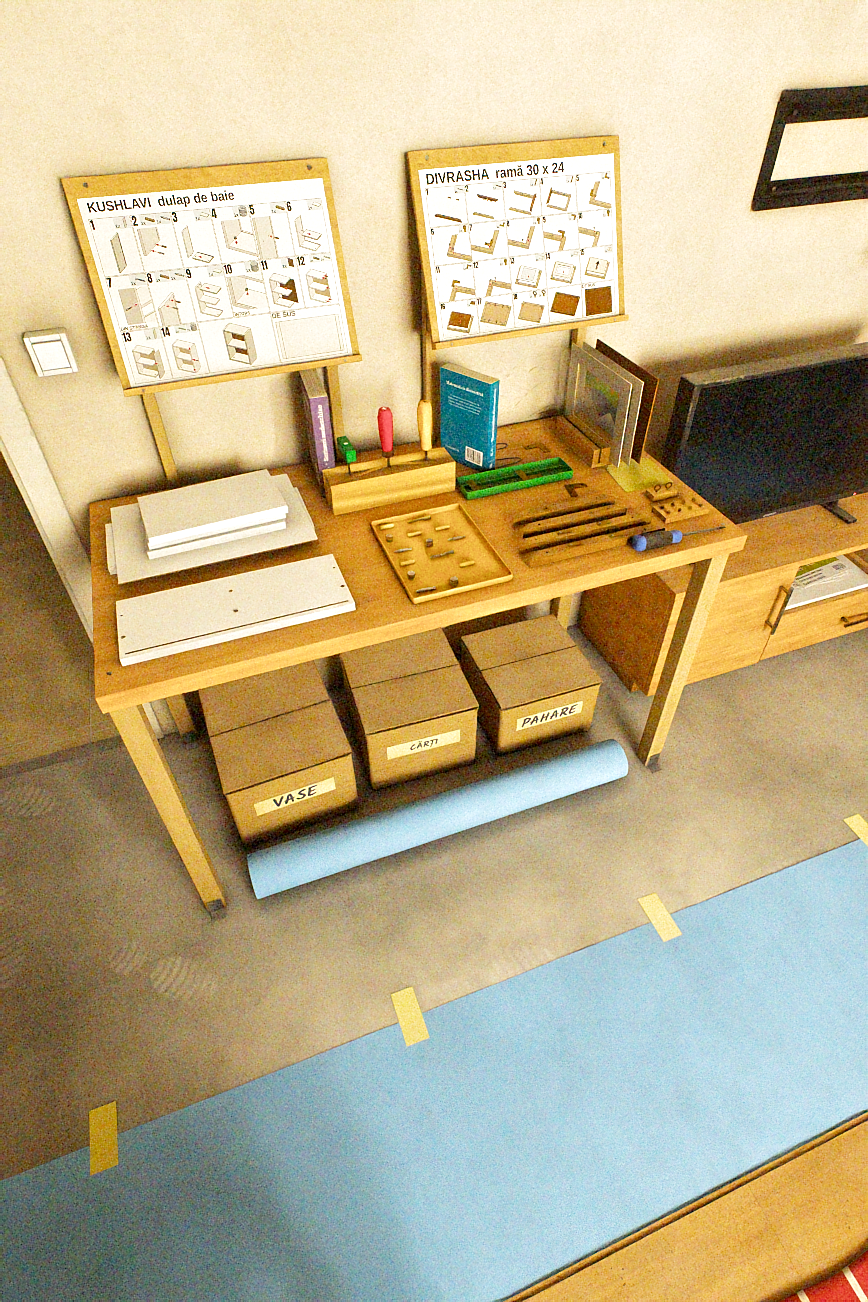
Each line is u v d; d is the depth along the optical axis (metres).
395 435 1.695
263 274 1.291
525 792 1.793
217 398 1.491
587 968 1.559
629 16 1.304
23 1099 1.390
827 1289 1.162
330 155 1.281
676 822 1.829
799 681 2.191
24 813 1.872
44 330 1.296
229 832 1.823
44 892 1.708
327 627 1.224
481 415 1.513
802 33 1.428
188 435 1.520
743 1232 1.223
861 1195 1.258
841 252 1.802
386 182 1.341
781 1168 1.288
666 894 1.685
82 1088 1.402
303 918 1.653
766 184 1.607
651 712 1.852
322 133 1.256
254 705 1.804
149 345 1.271
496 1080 1.402
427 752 1.866
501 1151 1.317
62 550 1.577
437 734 1.827
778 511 1.957
